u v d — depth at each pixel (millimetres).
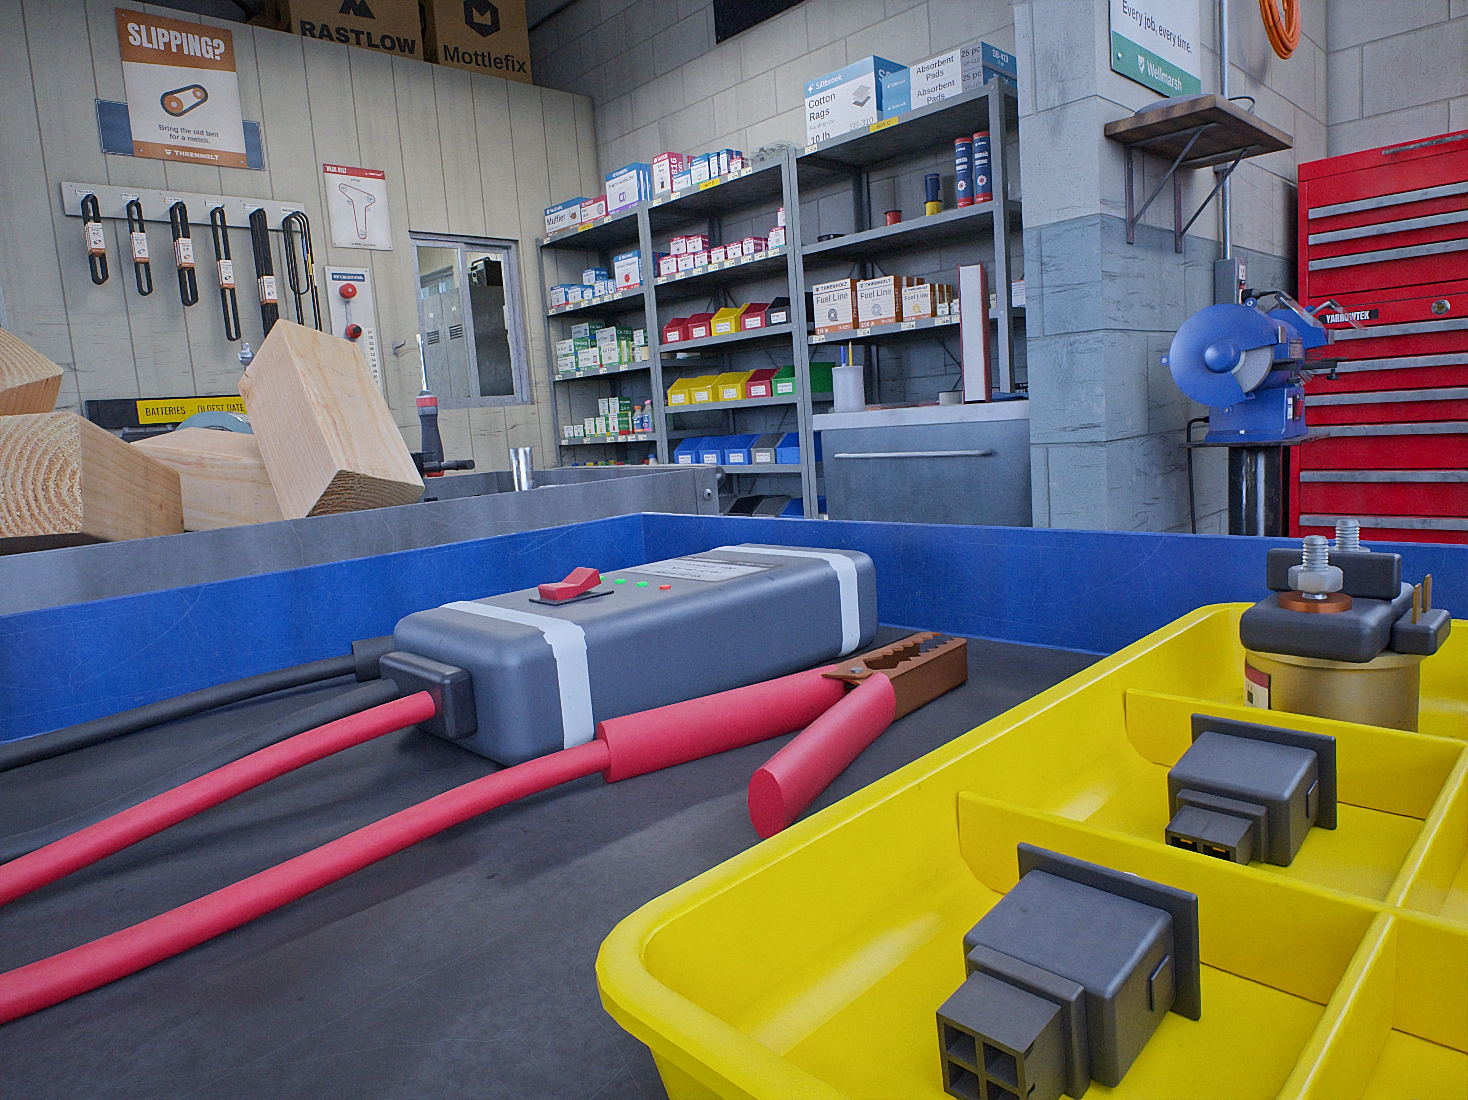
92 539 663
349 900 214
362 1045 161
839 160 3655
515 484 1097
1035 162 1690
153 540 608
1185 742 242
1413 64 2457
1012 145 3322
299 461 795
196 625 401
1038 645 388
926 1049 145
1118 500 1724
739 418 4538
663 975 139
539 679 285
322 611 439
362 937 197
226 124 3746
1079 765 234
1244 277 2017
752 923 154
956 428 1952
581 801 262
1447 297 2085
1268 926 152
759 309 3929
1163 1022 147
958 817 196
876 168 3734
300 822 261
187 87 3639
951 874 191
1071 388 1705
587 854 229
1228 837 184
